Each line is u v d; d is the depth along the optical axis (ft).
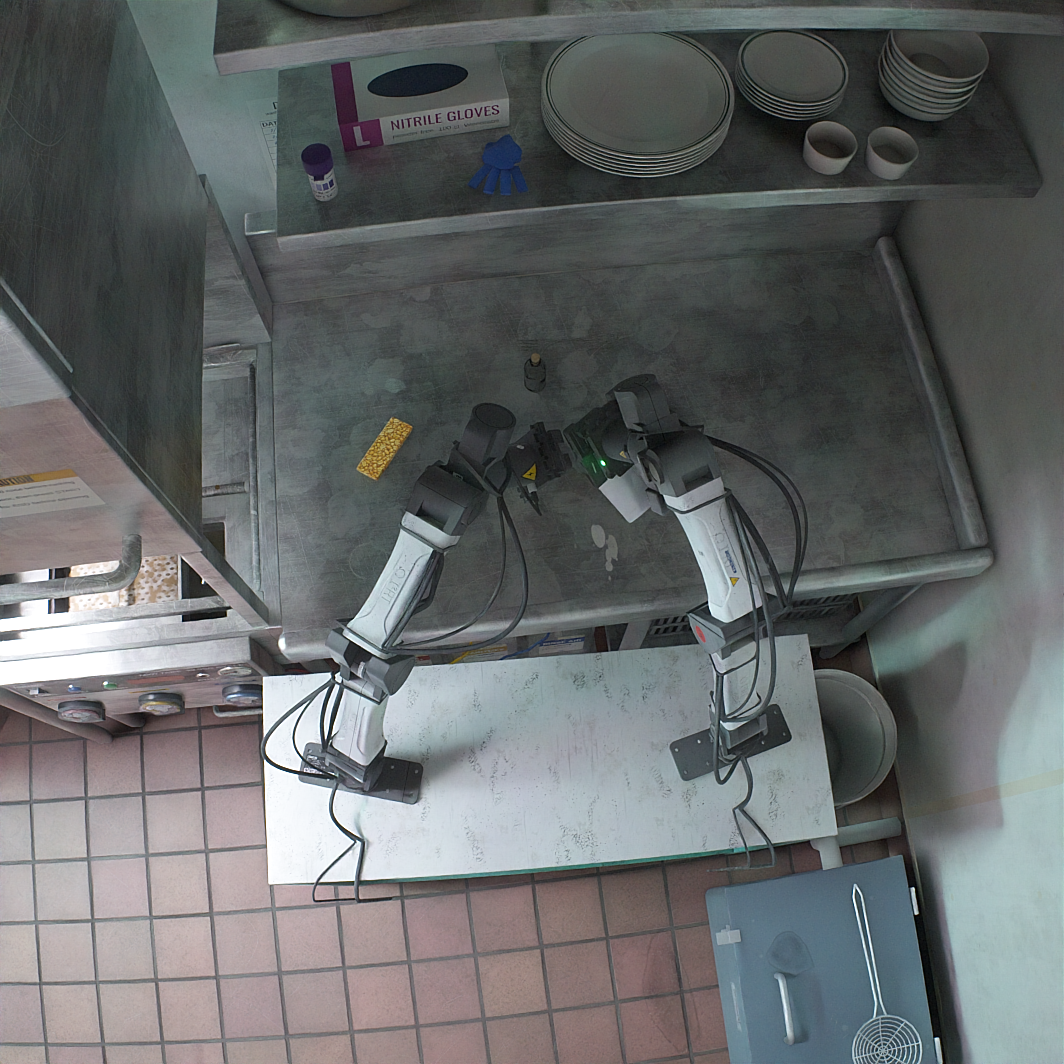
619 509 4.810
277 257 5.771
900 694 7.383
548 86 4.337
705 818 5.285
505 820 5.265
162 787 7.924
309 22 3.266
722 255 6.372
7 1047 7.102
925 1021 6.361
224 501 6.161
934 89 4.254
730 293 6.313
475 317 6.211
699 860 7.828
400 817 5.259
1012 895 5.735
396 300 6.247
